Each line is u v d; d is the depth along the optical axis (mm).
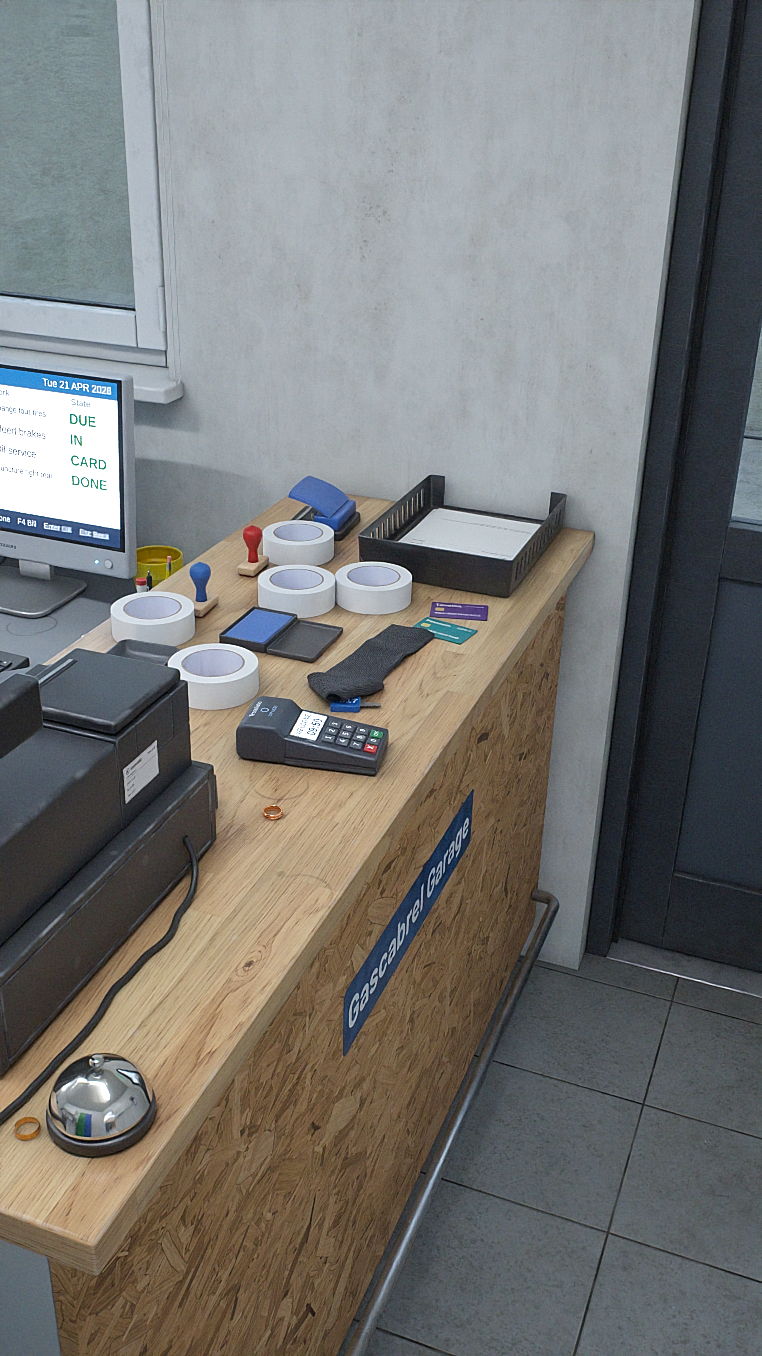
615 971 2657
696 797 2553
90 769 1119
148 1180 973
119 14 2212
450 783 1773
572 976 2639
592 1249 2048
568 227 2042
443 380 2224
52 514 2320
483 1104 2317
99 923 1144
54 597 2426
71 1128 969
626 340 2083
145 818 1215
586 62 1932
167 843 1242
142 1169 967
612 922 2682
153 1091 1021
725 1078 2393
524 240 2075
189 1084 1045
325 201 2165
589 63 1931
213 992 1145
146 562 2451
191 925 1229
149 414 2465
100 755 1135
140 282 2413
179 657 1659
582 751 2435
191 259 2298
